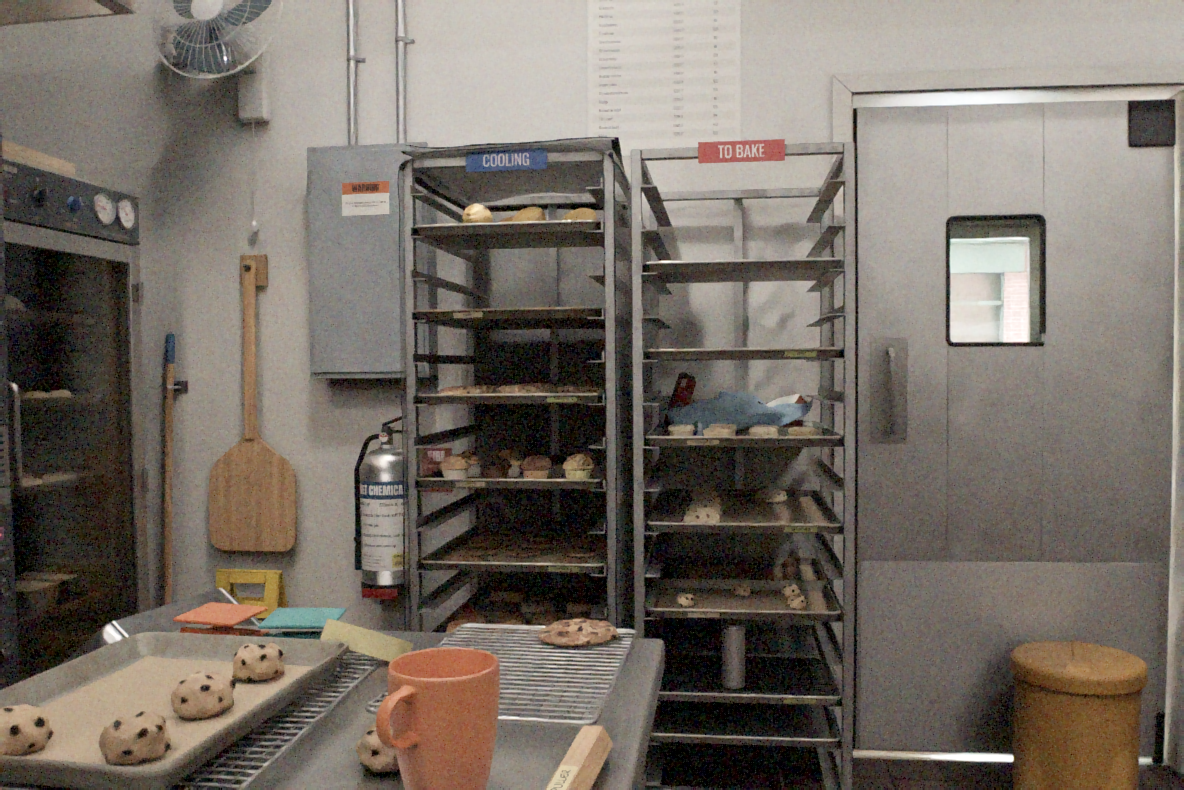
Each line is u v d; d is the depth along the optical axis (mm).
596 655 1009
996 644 2968
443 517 2605
